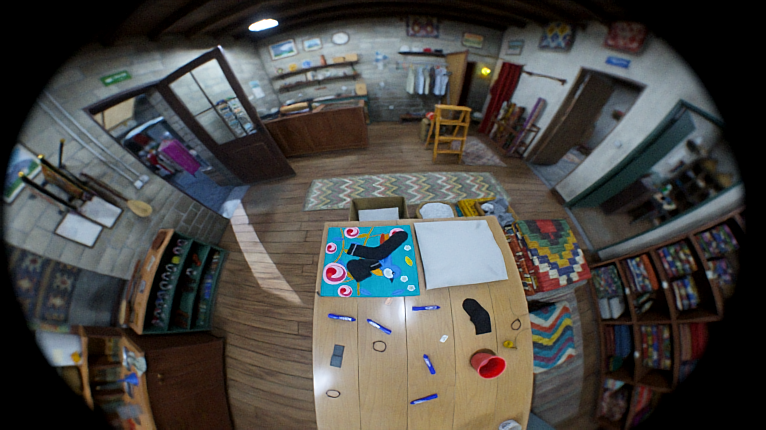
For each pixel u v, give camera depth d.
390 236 0.731
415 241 0.713
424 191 1.895
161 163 1.583
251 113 1.224
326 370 0.398
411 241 0.711
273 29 0.996
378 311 0.545
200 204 1.419
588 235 1.287
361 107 1.784
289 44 1.419
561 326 0.504
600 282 0.787
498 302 0.509
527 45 0.820
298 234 1.662
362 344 0.467
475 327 0.461
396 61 1.966
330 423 0.224
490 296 0.531
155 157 1.481
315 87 2.473
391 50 1.731
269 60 1.667
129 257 0.583
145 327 0.443
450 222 0.683
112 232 0.464
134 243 0.650
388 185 1.998
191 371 0.436
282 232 1.692
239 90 0.936
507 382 0.280
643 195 0.733
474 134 2.883
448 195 1.833
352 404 0.296
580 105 0.933
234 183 2.298
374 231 0.756
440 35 1.314
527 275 0.632
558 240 0.638
